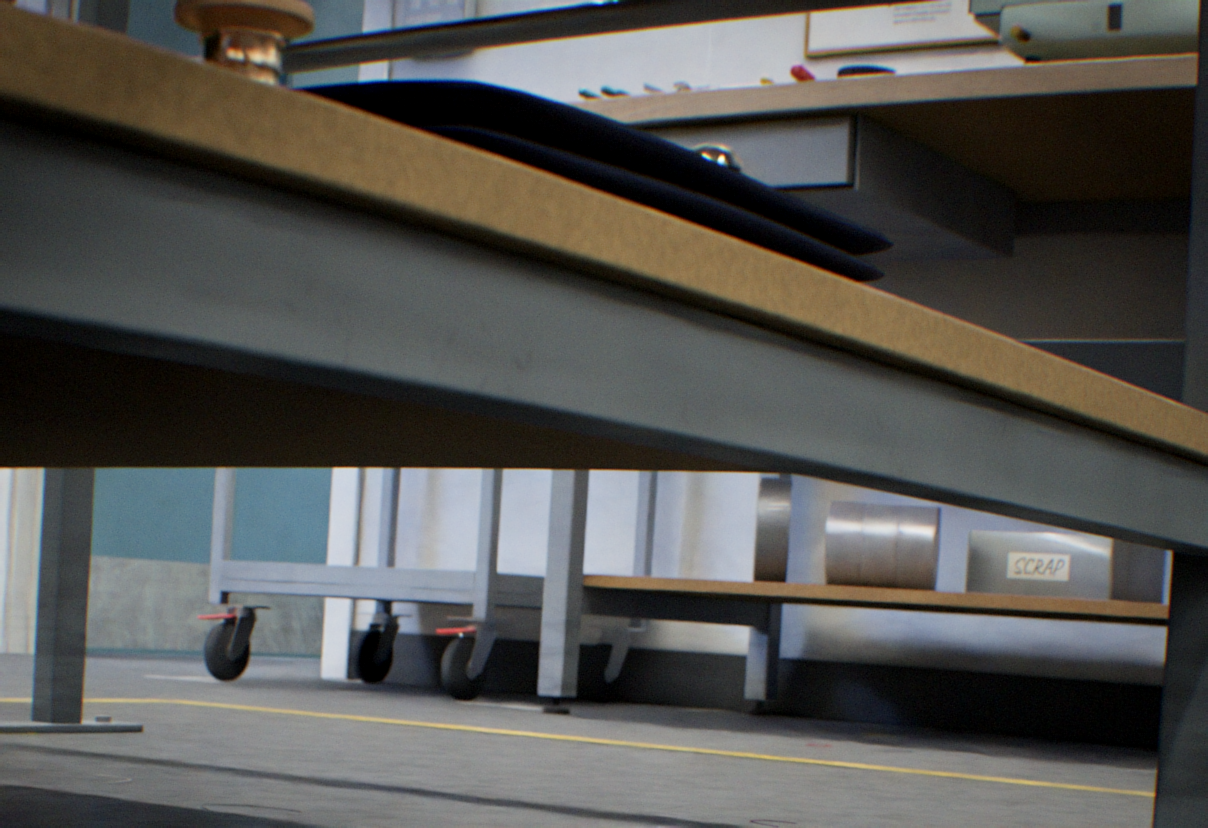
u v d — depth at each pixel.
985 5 2.972
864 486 0.798
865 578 2.981
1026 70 2.669
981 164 3.091
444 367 0.556
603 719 3.077
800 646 3.675
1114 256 3.338
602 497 3.880
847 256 0.937
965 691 3.505
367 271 0.527
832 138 2.856
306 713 2.696
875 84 2.786
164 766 1.693
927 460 0.783
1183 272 3.277
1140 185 3.133
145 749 1.876
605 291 0.610
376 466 1.449
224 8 0.525
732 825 1.475
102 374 0.941
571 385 0.601
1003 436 0.835
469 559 4.046
